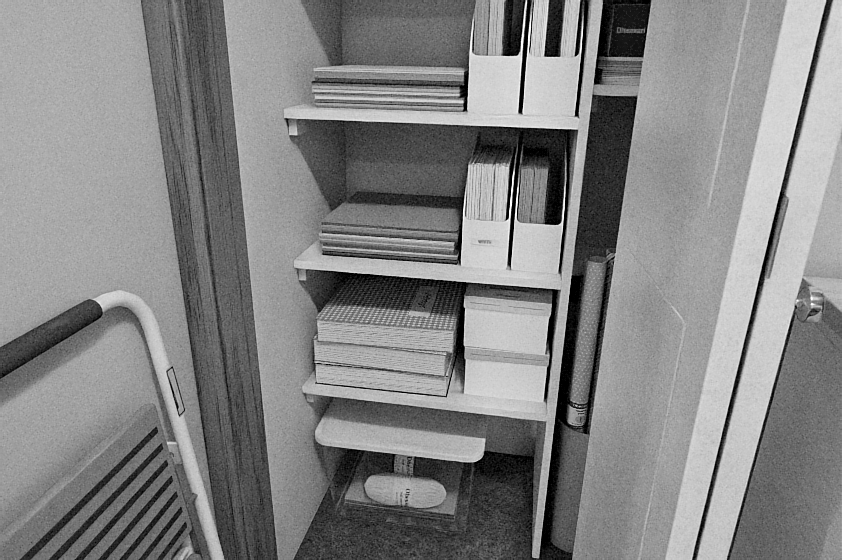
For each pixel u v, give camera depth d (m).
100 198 0.791
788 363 0.834
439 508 1.591
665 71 0.705
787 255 0.508
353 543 1.519
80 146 0.749
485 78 1.137
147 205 0.890
